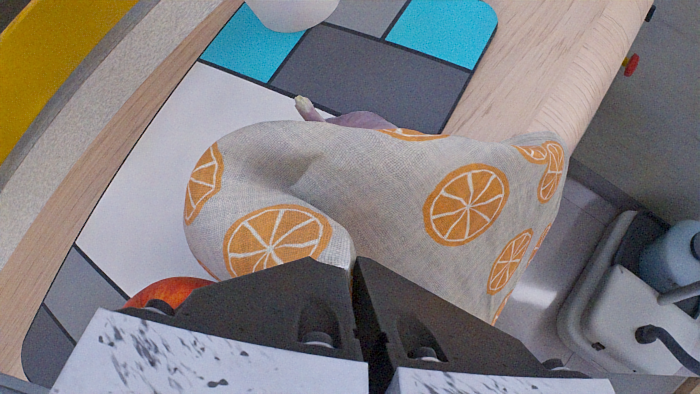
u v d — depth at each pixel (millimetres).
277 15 234
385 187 152
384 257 168
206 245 145
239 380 54
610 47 212
